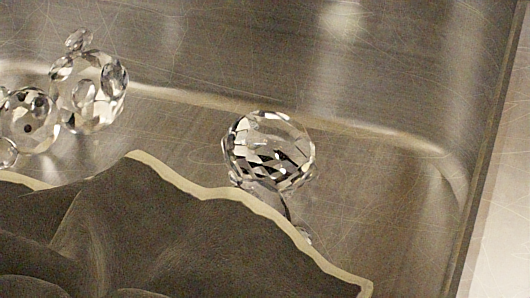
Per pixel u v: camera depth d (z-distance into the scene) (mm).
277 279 368
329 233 410
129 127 473
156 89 496
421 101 448
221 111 482
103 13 488
